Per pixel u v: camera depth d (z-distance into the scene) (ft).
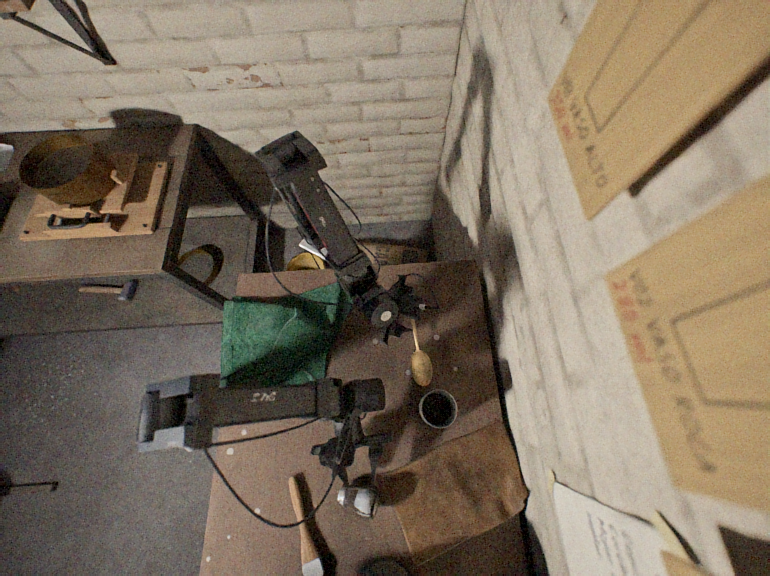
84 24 3.066
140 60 3.377
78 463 5.105
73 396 5.473
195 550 4.657
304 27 3.167
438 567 2.234
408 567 2.237
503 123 2.371
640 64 0.860
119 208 3.367
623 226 1.192
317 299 2.949
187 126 4.057
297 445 2.531
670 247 0.796
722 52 0.663
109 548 4.697
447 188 4.607
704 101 0.701
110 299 5.400
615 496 1.341
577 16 1.423
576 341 1.555
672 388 0.812
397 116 4.195
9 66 3.377
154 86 3.642
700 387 0.741
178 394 1.475
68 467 5.089
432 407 2.572
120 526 4.789
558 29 1.543
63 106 3.813
